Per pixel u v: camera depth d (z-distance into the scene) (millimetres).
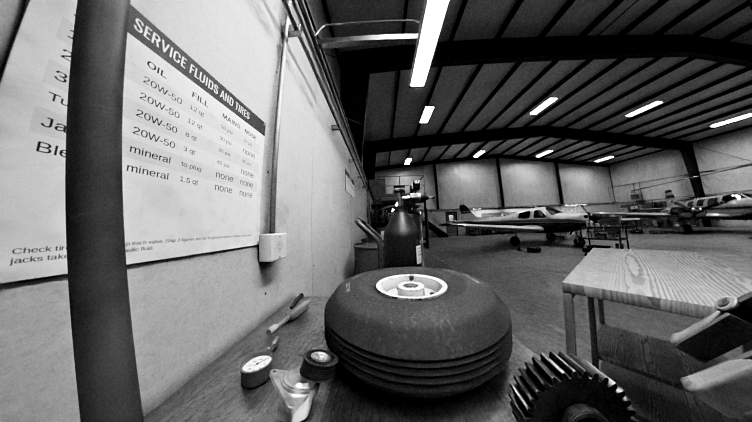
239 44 430
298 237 770
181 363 275
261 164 526
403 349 238
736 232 6685
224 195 388
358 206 2893
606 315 1769
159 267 258
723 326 106
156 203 255
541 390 165
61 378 156
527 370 192
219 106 373
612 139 10732
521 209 15209
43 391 144
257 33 499
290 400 205
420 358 227
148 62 241
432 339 241
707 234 6741
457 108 8411
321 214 1092
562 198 15277
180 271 289
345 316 309
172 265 277
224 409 235
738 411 78
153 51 246
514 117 9661
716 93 6748
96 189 69
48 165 156
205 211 340
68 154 65
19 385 132
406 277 523
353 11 3928
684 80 6374
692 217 7216
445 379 223
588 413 147
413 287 461
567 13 4227
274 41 589
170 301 269
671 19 4386
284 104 668
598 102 8325
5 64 131
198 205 325
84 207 66
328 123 1289
